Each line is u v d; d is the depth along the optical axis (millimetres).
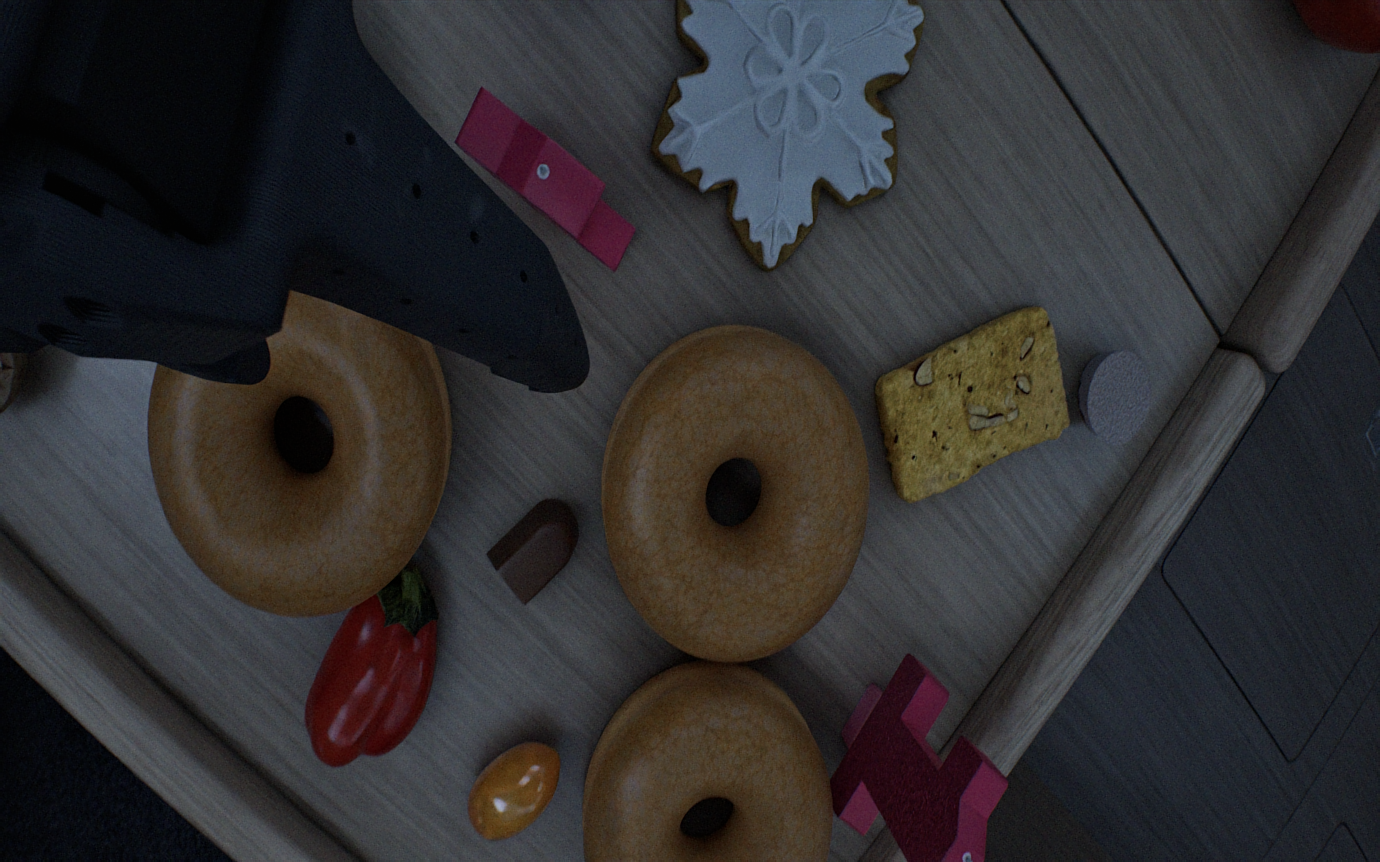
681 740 262
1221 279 312
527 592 269
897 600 310
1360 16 263
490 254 104
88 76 58
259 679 276
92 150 62
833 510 256
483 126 192
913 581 309
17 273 59
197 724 274
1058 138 292
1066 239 298
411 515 239
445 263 97
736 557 261
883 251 288
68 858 524
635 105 268
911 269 291
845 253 286
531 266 112
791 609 259
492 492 279
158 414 222
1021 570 316
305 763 283
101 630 266
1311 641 1254
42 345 105
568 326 124
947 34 280
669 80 268
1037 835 1037
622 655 296
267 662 276
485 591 284
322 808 287
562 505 281
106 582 263
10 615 243
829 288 287
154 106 66
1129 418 295
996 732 307
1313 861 1338
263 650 275
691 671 282
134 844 533
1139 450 317
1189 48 295
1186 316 312
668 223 275
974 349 289
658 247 276
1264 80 302
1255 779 1277
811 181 273
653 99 268
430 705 287
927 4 277
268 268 76
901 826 257
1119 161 297
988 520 311
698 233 277
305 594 235
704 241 278
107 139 61
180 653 271
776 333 287
